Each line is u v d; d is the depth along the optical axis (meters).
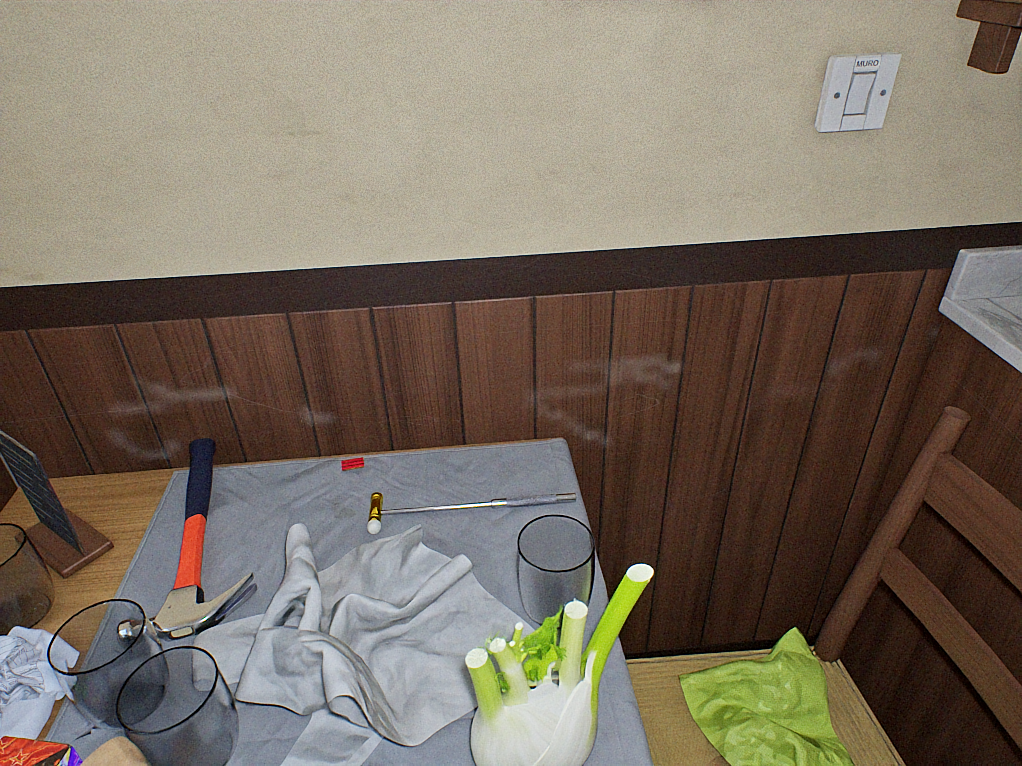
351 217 0.854
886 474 1.181
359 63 0.761
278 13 0.729
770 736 0.860
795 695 0.913
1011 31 0.758
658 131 0.830
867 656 1.272
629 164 0.849
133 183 0.809
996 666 0.740
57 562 0.813
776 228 0.913
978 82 0.834
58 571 0.804
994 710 0.748
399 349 0.963
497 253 0.897
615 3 0.752
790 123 0.839
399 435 1.044
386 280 0.904
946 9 0.786
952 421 0.782
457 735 0.635
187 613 0.727
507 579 0.784
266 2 0.722
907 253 0.951
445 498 0.898
